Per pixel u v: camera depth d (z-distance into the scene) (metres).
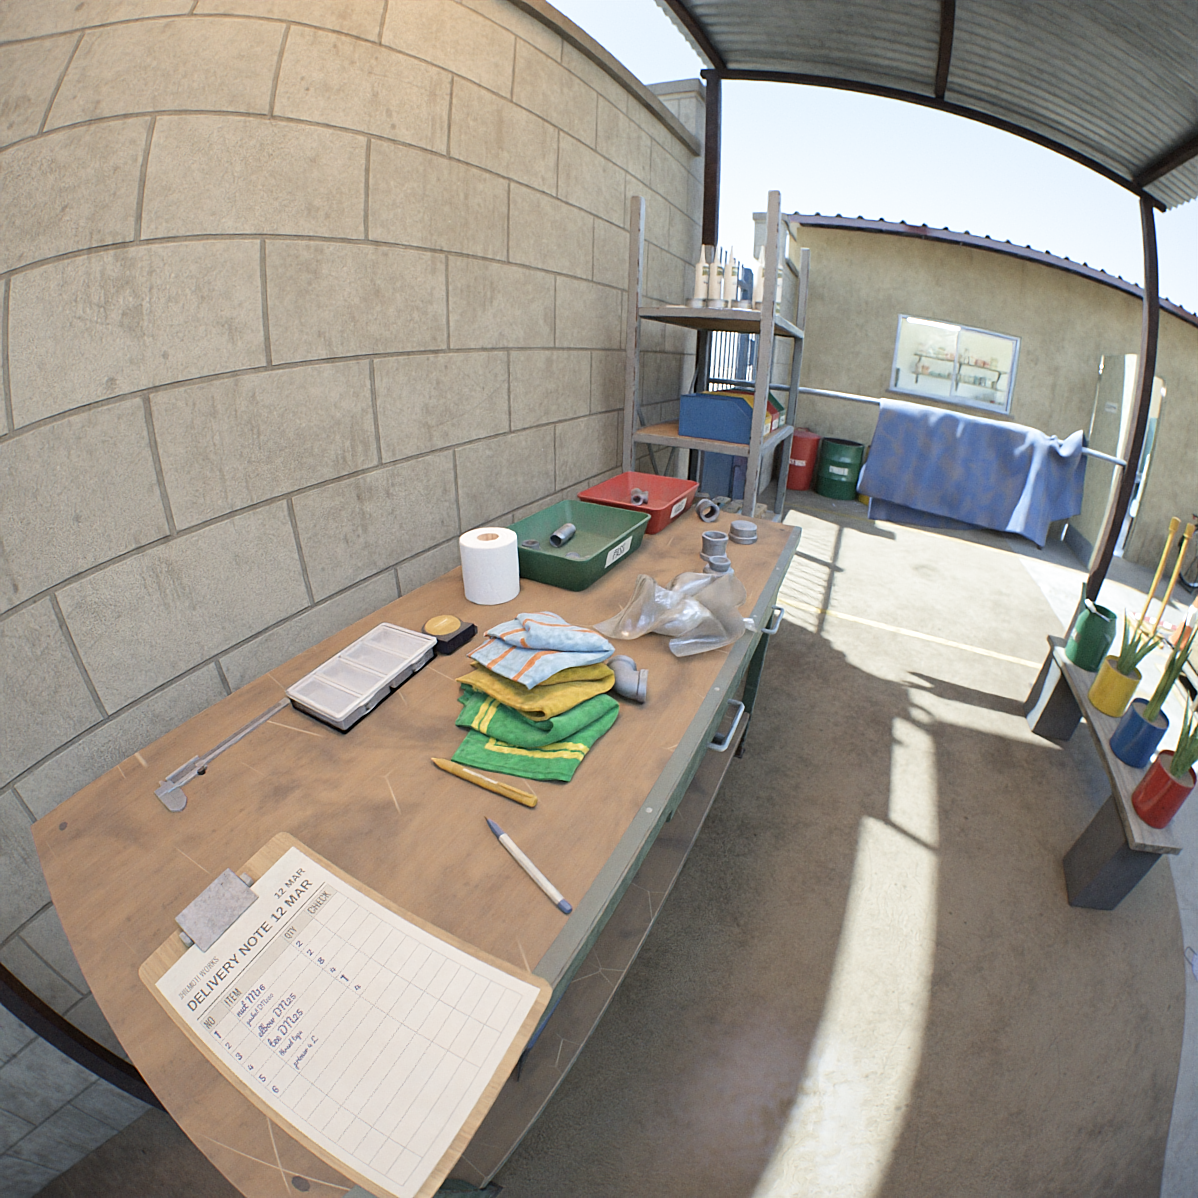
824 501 4.620
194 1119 0.145
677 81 1.588
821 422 4.967
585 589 0.964
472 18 0.637
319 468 0.776
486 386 1.101
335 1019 0.275
